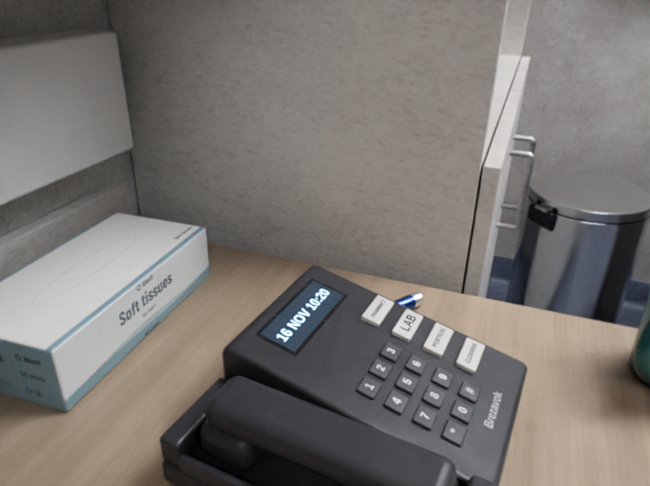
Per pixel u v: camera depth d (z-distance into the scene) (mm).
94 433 399
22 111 492
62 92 530
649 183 1732
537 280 1419
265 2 559
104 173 671
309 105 590
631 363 467
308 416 331
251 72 598
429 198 587
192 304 550
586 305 1381
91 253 518
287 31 564
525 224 1436
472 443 359
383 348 415
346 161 603
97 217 643
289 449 317
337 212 634
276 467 350
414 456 307
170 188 708
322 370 386
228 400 340
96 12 616
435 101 541
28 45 488
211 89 624
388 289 580
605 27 1597
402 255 628
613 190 1397
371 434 320
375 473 297
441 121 547
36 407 422
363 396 374
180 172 691
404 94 549
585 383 455
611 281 1353
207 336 503
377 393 377
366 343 419
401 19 520
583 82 1676
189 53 615
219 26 588
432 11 507
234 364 389
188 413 364
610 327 526
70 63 533
